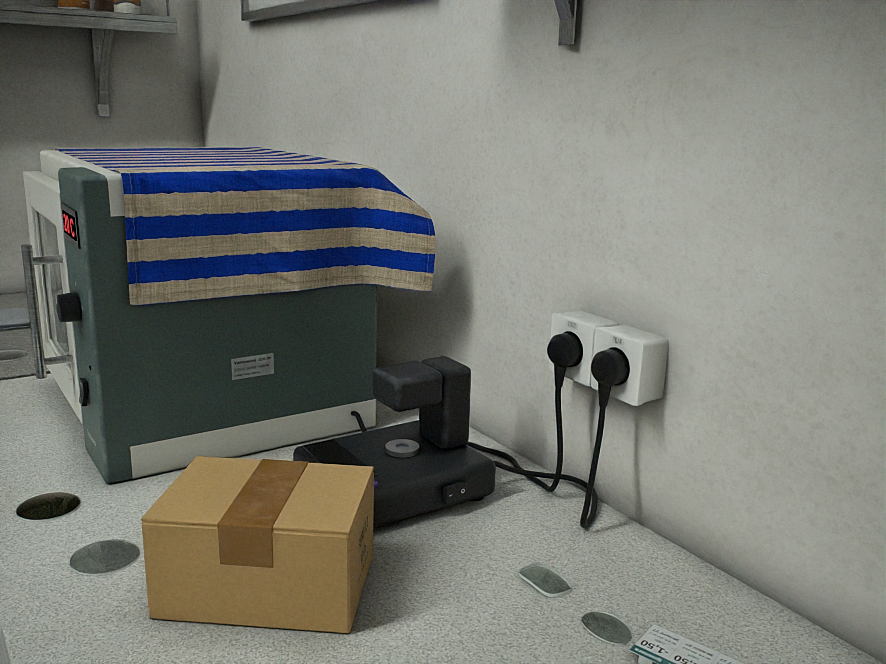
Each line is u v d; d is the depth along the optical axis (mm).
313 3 1385
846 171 677
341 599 702
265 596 708
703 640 718
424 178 1212
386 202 1060
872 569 704
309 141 1521
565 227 971
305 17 1468
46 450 1059
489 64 1049
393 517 882
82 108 1857
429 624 729
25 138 1810
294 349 1058
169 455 1000
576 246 959
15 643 689
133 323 937
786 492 766
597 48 891
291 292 1036
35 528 870
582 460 1000
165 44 1921
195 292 959
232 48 1782
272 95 1635
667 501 892
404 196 1076
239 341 1014
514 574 810
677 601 774
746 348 782
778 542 780
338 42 1378
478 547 858
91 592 762
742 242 770
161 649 687
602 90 892
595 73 898
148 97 1929
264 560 697
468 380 958
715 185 787
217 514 707
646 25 831
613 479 959
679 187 823
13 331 1573
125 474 975
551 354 923
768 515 786
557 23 937
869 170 661
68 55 1816
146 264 921
